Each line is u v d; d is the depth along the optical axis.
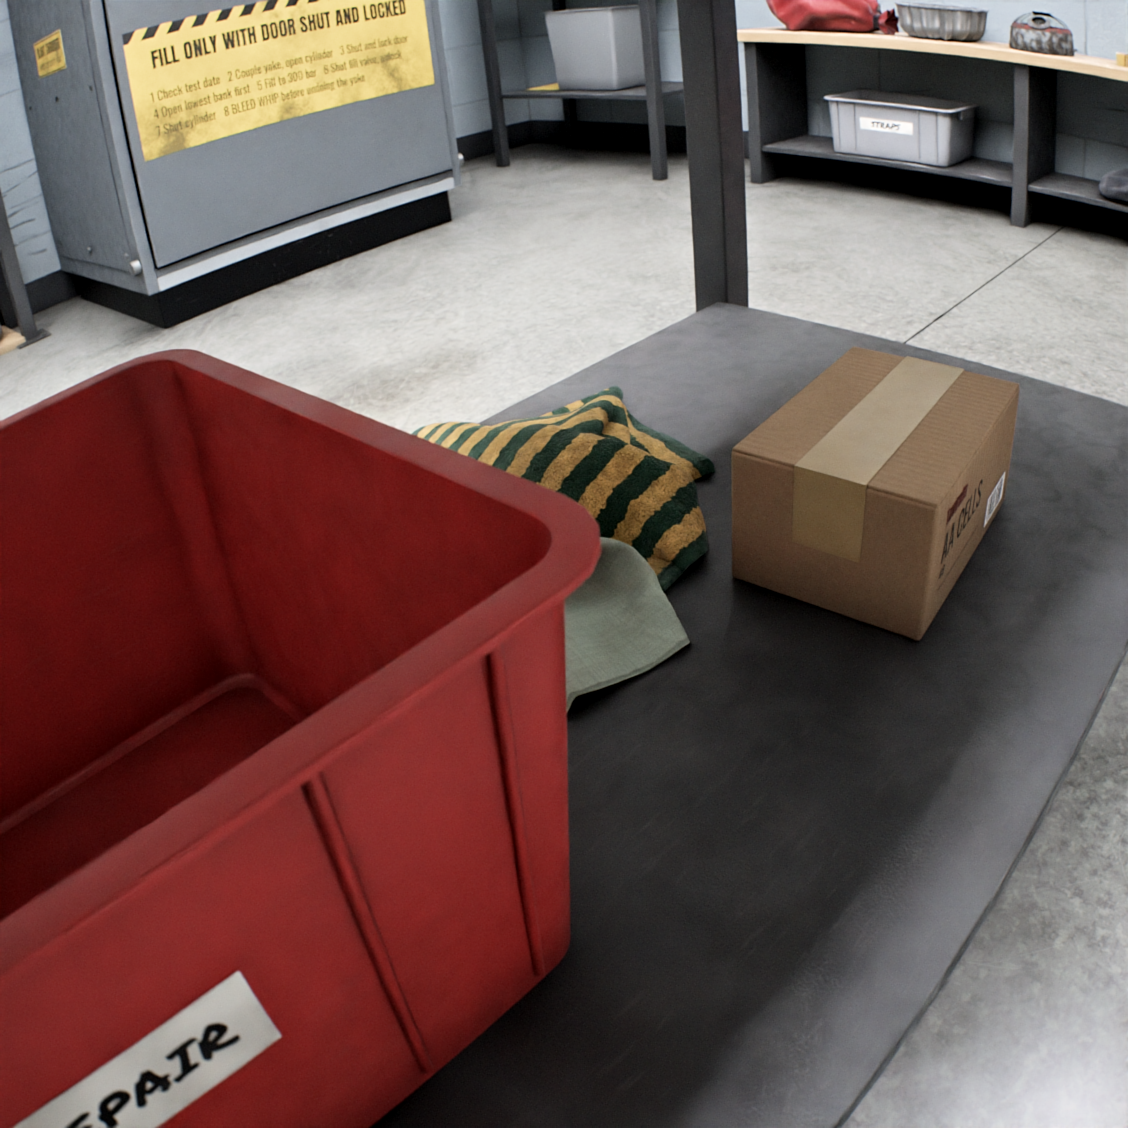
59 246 2.324
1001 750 0.477
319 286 2.150
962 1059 0.524
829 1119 0.320
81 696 0.513
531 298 1.881
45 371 1.930
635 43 2.800
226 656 0.582
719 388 0.901
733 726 0.521
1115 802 0.681
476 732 0.287
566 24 2.808
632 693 0.554
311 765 0.221
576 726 0.535
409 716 0.260
